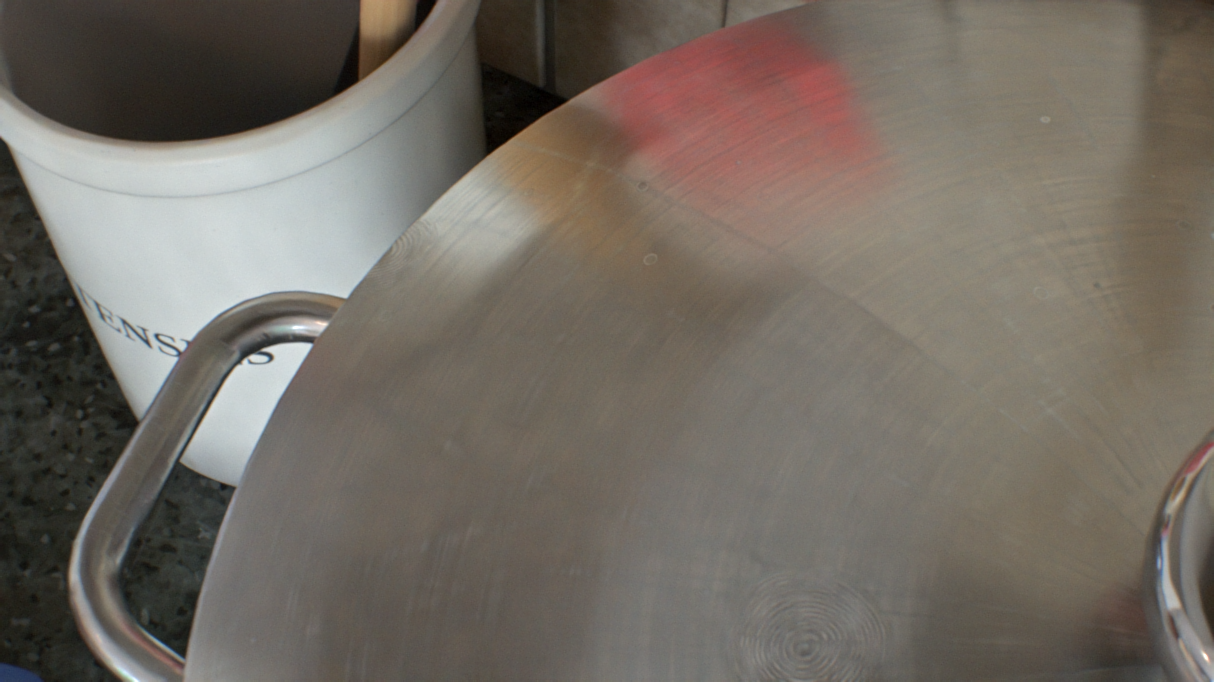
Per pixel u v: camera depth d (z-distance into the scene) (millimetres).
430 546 183
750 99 221
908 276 194
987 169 206
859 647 166
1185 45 230
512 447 188
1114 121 213
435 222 217
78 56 407
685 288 197
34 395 469
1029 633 165
